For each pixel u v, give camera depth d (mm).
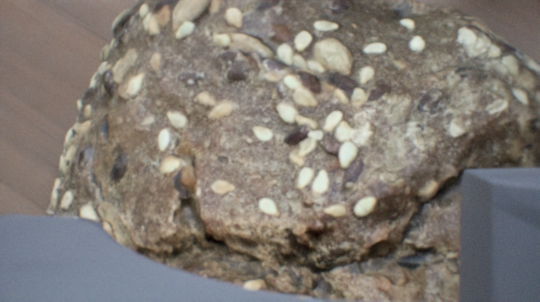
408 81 216
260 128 215
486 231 164
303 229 204
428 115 211
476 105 211
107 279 113
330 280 207
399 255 208
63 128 269
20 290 112
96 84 242
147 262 118
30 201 274
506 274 157
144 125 225
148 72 228
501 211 156
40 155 272
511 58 217
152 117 225
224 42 221
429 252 208
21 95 273
